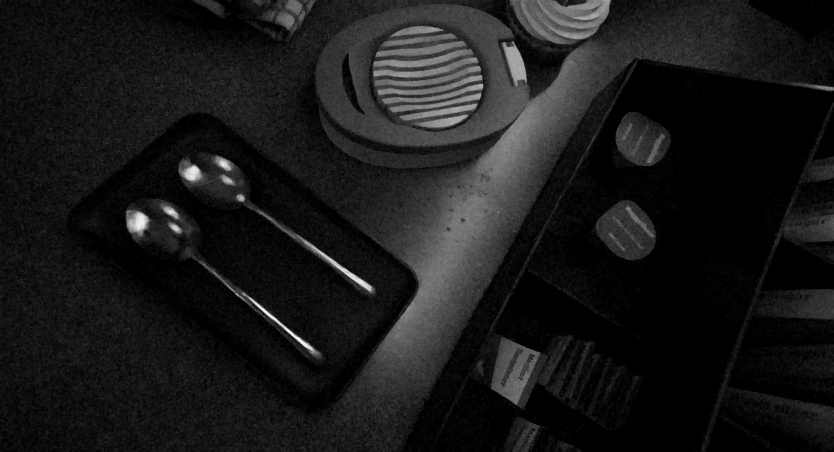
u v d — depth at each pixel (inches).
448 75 10.71
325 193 10.66
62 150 9.94
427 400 9.91
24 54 10.31
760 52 13.89
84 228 9.39
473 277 10.77
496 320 8.79
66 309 9.23
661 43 13.43
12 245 9.36
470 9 10.92
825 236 8.93
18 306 9.13
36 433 8.70
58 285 9.31
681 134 12.11
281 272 9.93
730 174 10.78
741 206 9.73
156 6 11.08
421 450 8.33
